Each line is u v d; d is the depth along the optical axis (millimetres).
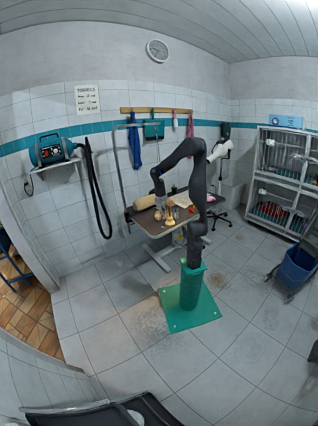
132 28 954
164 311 1097
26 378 164
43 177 1077
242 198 2675
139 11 707
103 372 621
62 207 1256
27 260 998
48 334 814
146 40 1094
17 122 796
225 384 491
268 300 1017
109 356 746
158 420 187
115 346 827
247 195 2565
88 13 592
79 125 1117
